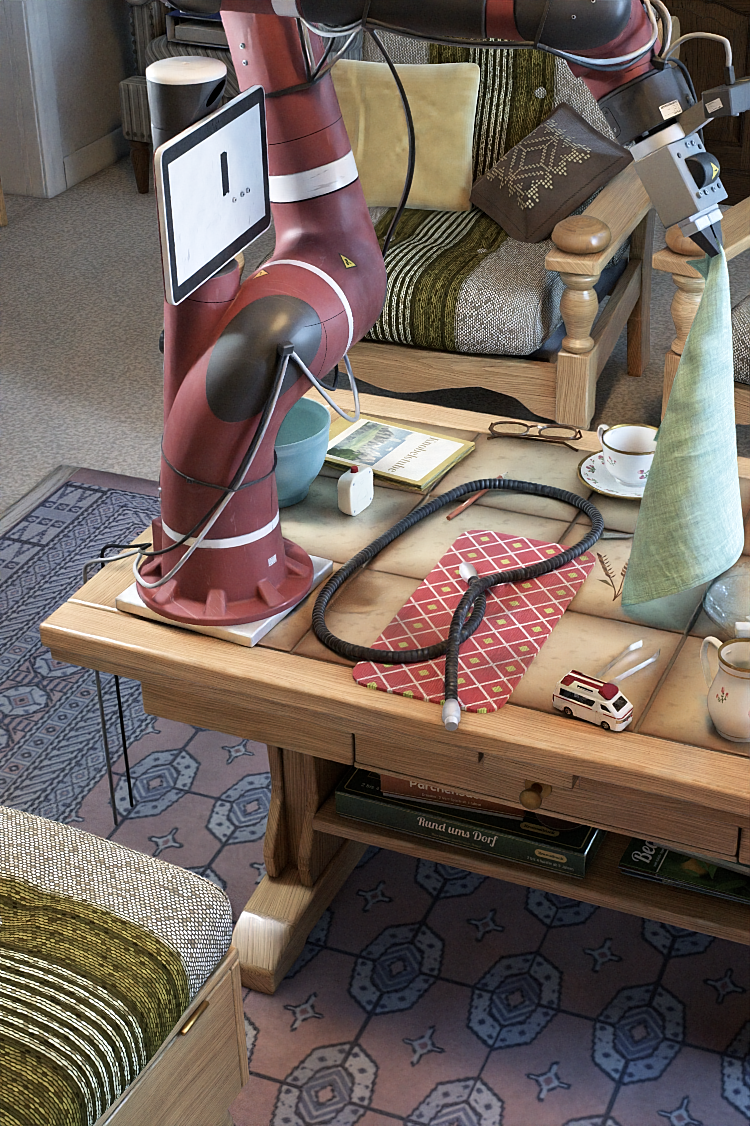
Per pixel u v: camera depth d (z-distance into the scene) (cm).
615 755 177.5
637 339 385.3
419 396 385.9
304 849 230.8
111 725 279.8
